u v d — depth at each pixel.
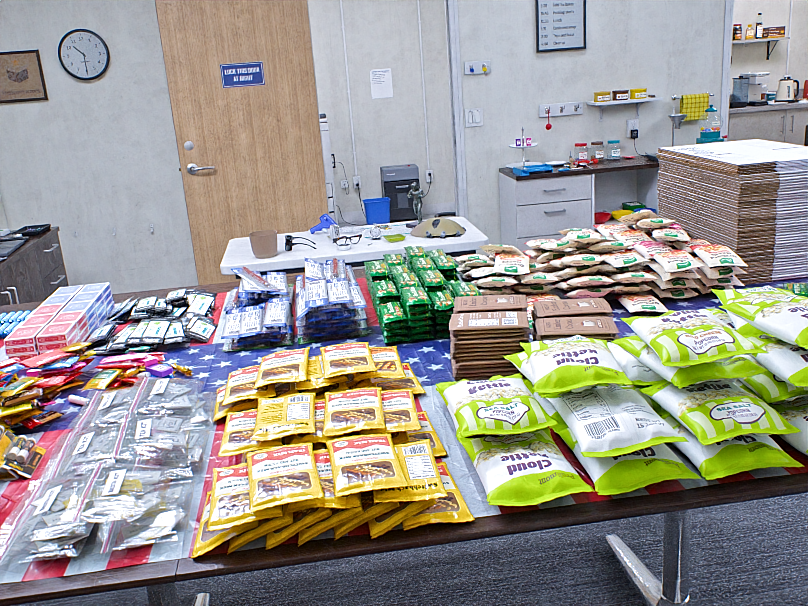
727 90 5.445
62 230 5.134
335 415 1.288
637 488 1.106
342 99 7.881
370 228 4.047
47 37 4.803
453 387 1.318
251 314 1.989
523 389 1.279
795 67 7.836
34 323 1.920
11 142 4.944
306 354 1.577
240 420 1.334
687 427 1.164
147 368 1.663
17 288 3.997
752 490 1.125
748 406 1.156
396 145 8.079
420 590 2.408
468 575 2.461
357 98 7.897
